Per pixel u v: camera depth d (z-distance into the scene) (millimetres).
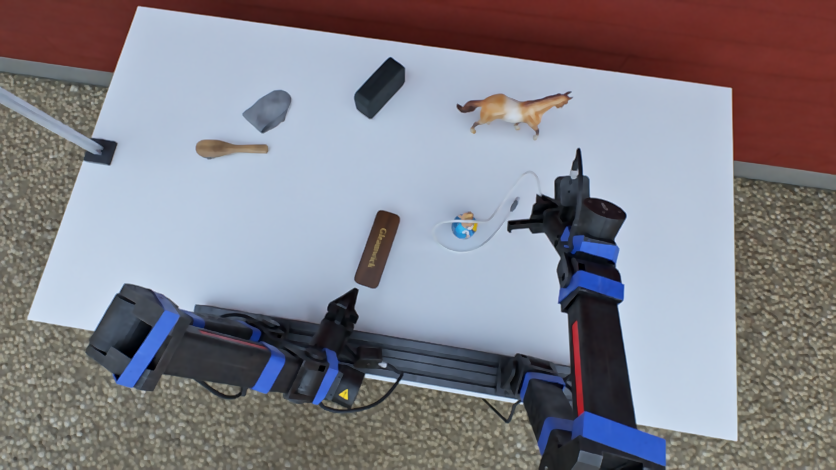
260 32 1054
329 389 666
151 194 959
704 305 896
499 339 883
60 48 1601
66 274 918
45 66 1755
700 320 889
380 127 994
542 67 1028
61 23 1445
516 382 700
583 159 973
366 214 946
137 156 980
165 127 997
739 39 1036
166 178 968
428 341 883
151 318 461
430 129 992
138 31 1056
